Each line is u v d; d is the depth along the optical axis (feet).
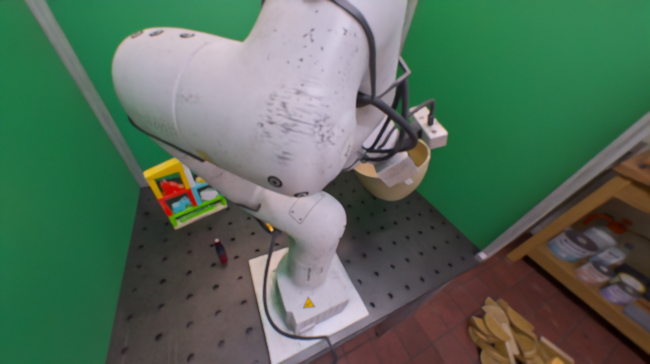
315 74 0.307
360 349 3.711
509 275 5.073
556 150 1.420
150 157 2.062
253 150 0.326
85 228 1.262
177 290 1.494
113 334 1.282
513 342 3.790
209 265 1.646
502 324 3.973
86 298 1.154
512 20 1.488
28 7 1.201
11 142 0.932
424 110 1.202
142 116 0.429
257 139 0.316
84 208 1.290
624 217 4.655
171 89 0.362
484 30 1.644
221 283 1.558
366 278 1.697
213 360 1.241
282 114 0.301
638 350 4.152
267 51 0.314
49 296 0.949
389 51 0.459
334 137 0.336
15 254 0.848
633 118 1.134
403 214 2.252
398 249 1.927
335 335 1.393
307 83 0.305
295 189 0.361
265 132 0.309
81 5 1.313
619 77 1.147
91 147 1.492
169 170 1.525
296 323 1.168
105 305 1.286
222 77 0.332
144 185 2.166
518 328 3.978
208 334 1.329
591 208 3.998
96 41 1.434
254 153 0.328
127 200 1.830
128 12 1.409
